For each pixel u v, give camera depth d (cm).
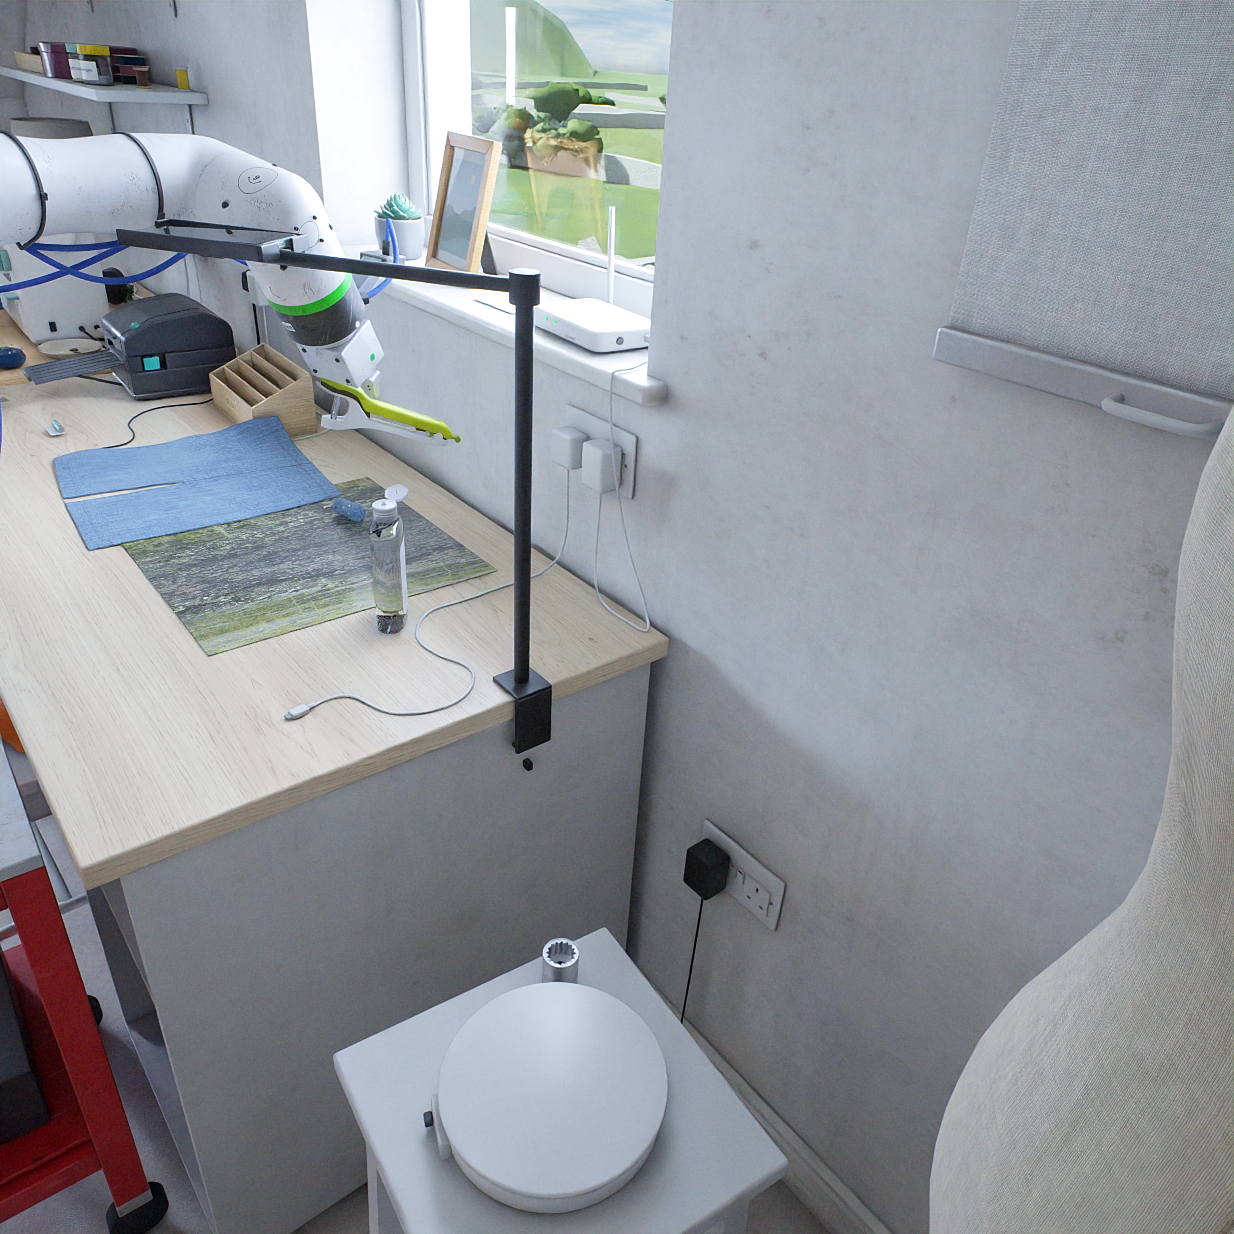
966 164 77.2
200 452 165.3
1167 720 77.0
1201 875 33.5
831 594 101.2
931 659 93.5
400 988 119.0
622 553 128.2
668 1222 77.9
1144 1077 37.2
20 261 199.9
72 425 173.4
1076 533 78.6
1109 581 77.6
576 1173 76.9
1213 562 29.5
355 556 135.9
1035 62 68.9
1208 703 30.2
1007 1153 44.7
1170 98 63.1
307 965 107.0
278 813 95.5
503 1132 79.4
